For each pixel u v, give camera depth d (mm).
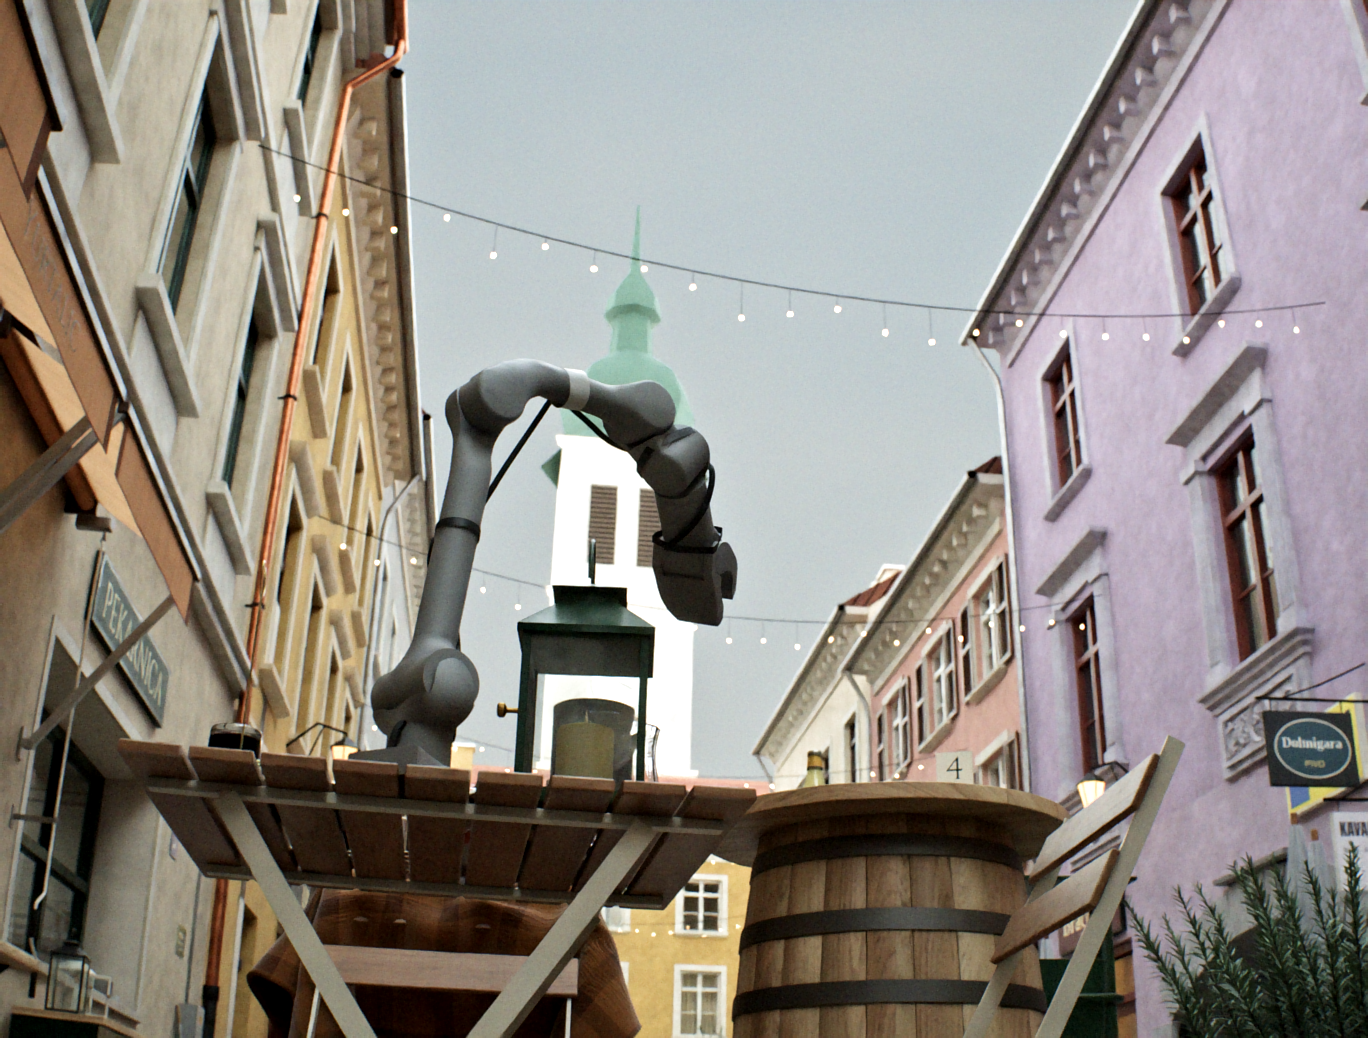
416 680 1462
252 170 10009
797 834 2776
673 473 1824
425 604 1539
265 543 11325
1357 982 2112
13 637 5843
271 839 1628
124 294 7150
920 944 2581
